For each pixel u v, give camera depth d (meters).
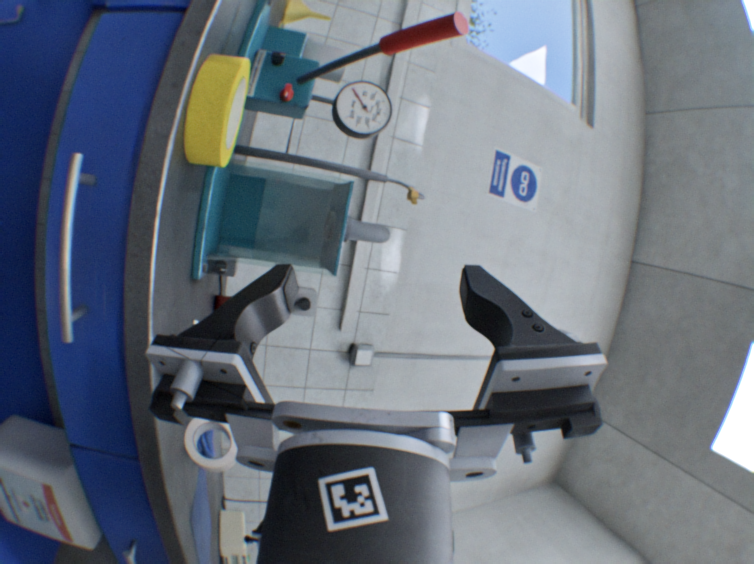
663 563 0.921
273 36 0.469
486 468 0.090
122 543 0.292
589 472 1.653
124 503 0.288
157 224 0.238
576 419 0.101
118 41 0.200
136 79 0.220
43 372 0.724
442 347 1.288
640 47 1.440
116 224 0.246
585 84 1.357
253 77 0.433
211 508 0.648
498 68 1.175
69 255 0.202
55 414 0.797
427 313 1.232
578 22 1.287
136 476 0.291
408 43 0.294
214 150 0.275
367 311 1.147
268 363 1.065
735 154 0.972
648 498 1.207
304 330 1.085
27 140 0.508
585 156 1.374
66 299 0.205
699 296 1.215
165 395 0.110
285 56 0.441
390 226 1.112
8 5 0.211
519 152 1.233
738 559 0.529
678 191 1.353
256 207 0.570
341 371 1.160
